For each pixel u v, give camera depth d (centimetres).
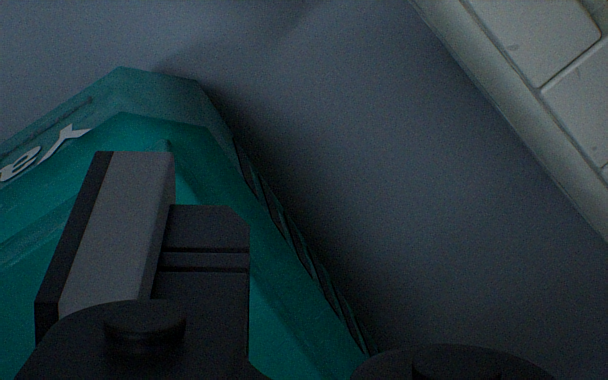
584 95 31.0
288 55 39.4
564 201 41.8
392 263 41.8
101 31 38.6
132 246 10.5
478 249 42.0
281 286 34.1
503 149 41.1
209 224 12.2
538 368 8.5
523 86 33.2
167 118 33.3
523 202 41.7
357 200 41.0
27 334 31.2
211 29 39.0
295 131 40.1
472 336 42.8
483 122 40.7
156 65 39.1
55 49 38.6
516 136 39.0
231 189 33.5
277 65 39.5
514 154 41.2
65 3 38.3
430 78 40.1
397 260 41.8
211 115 35.8
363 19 39.4
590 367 43.6
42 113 39.1
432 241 41.7
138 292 9.8
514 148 41.1
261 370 32.1
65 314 9.6
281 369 32.1
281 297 34.0
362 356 35.5
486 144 41.0
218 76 39.4
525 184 41.5
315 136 40.3
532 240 42.1
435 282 42.1
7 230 32.8
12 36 38.4
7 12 38.1
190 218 12.3
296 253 35.1
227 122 39.8
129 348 8.6
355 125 40.3
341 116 40.2
